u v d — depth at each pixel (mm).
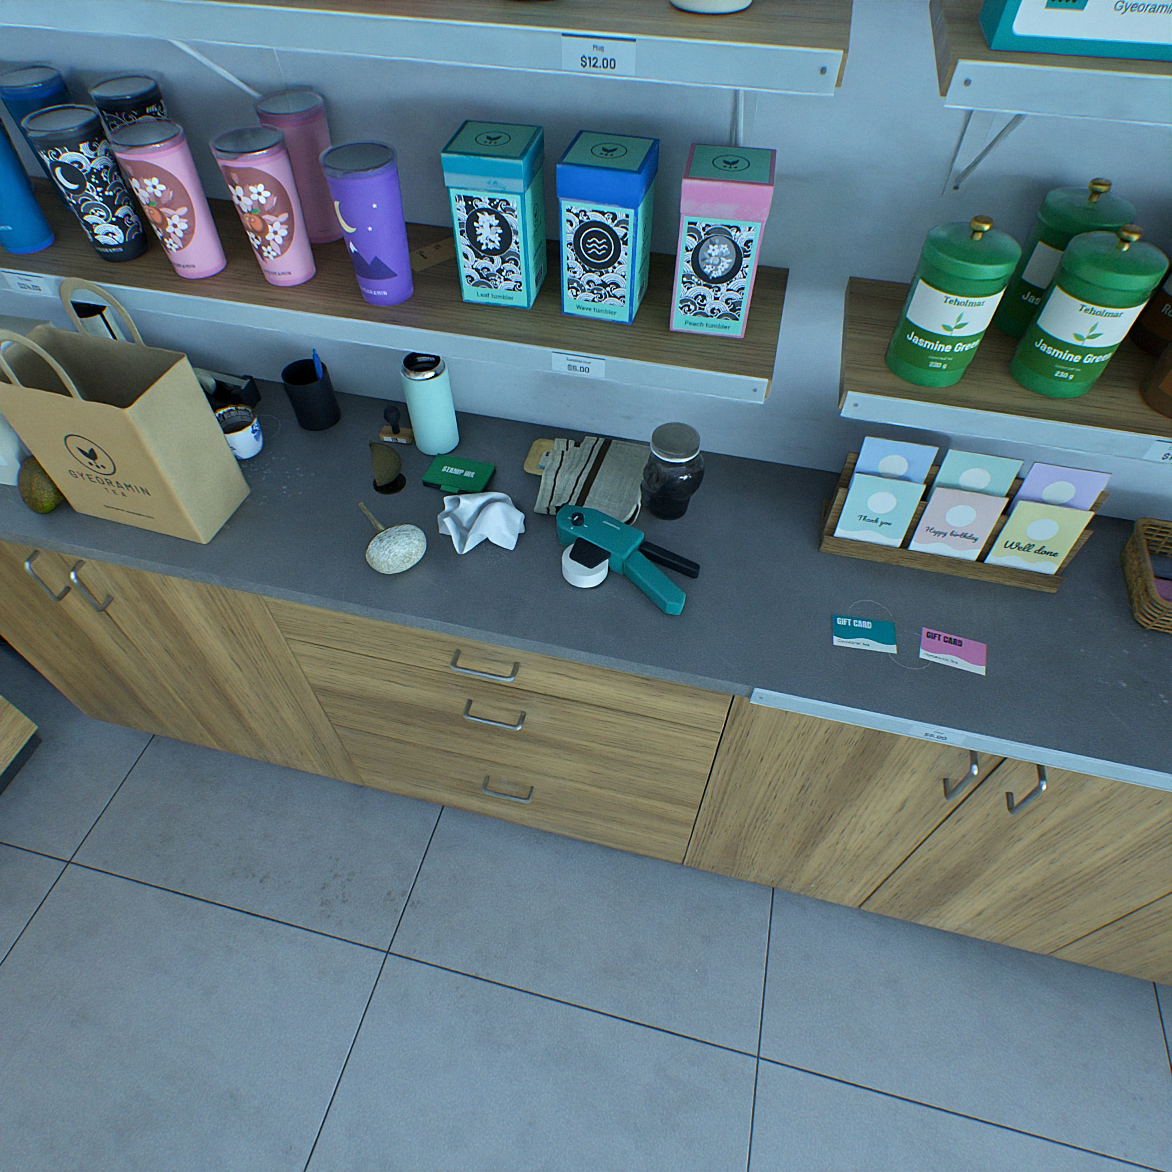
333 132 1034
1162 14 579
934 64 815
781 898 1700
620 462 1274
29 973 1607
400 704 1373
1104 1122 1441
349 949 1636
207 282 1002
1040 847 1197
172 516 1131
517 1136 1430
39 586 1281
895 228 951
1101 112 603
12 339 923
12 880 1729
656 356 896
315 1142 1425
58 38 1028
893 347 860
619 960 1621
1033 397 845
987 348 904
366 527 1188
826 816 1297
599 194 823
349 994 1581
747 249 833
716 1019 1551
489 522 1127
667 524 1191
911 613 1080
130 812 1829
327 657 1301
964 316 785
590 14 681
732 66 640
